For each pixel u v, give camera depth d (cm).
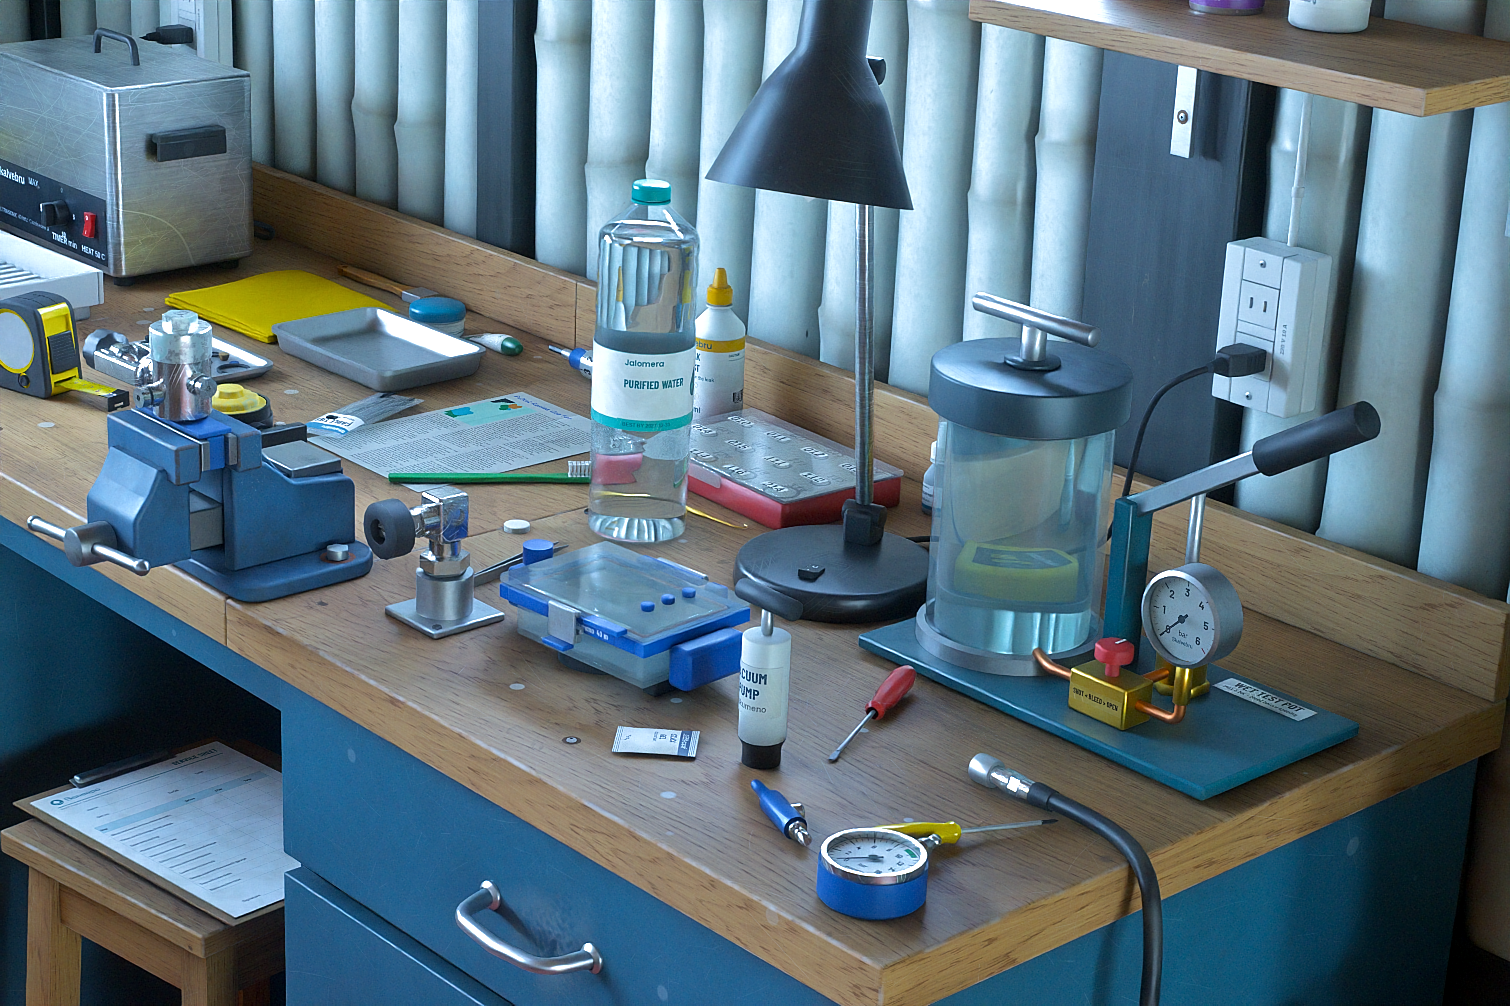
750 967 167.3
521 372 260.1
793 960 162.1
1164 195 212.2
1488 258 192.8
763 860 168.0
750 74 247.9
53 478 227.1
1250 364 202.3
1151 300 215.2
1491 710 195.3
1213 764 180.5
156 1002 282.8
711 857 168.1
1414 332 199.7
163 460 199.2
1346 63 175.3
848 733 186.1
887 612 205.0
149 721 272.3
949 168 231.3
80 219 282.7
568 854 179.4
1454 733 192.7
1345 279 205.3
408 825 193.4
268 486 205.1
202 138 280.2
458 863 189.5
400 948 197.9
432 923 193.6
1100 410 187.6
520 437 241.8
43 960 248.1
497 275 274.3
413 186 288.6
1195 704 189.6
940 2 226.8
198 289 278.2
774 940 163.0
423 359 261.4
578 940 180.5
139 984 280.7
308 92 302.0
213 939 229.6
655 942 174.1
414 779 191.6
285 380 254.7
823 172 187.2
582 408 250.5
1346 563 202.7
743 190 251.8
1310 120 200.4
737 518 224.9
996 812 175.6
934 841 168.4
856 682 194.3
